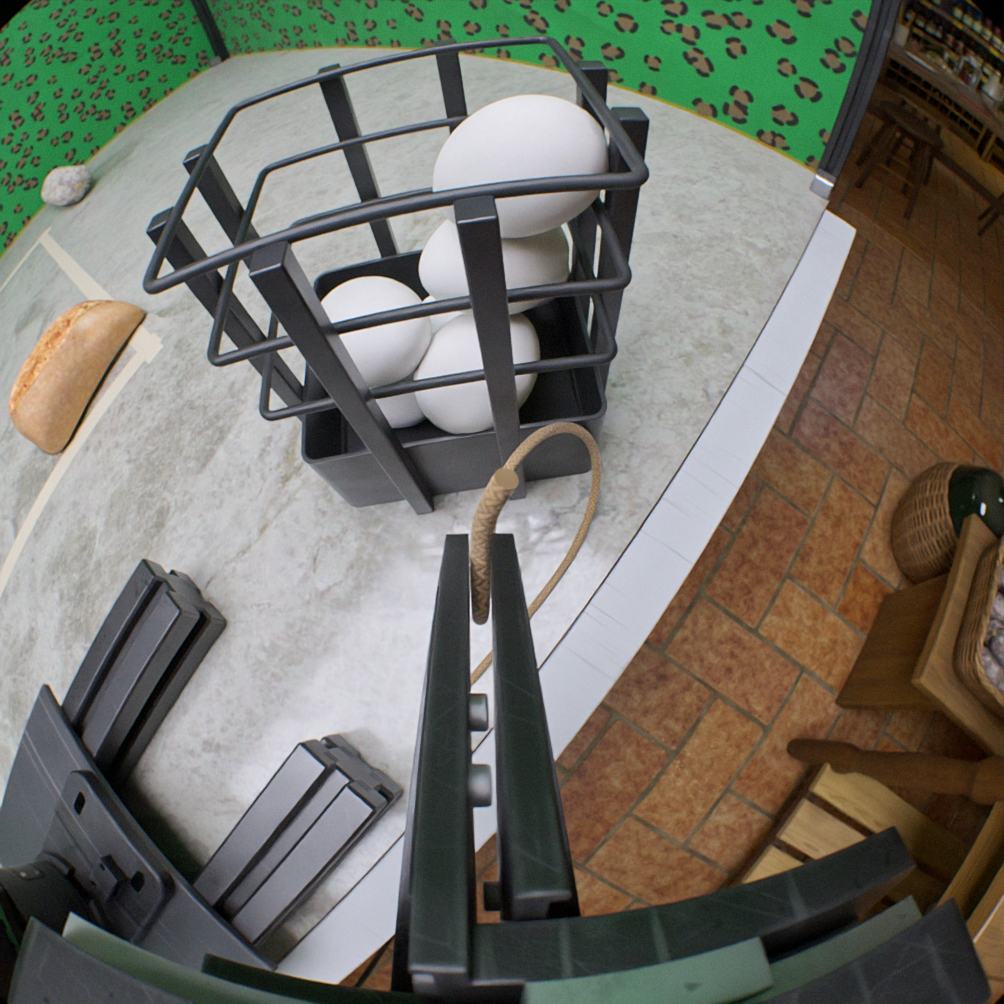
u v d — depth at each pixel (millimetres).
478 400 174
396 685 215
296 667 220
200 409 269
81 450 273
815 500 1071
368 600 228
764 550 1048
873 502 1055
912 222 1378
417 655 219
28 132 323
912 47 740
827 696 933
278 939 175
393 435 172
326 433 219
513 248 147
